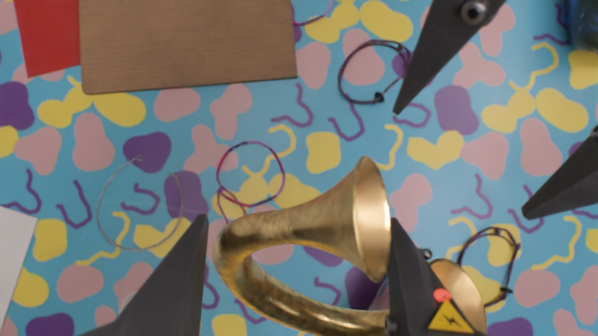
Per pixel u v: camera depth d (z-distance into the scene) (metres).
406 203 0.456
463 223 0.455
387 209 0.149
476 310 0.178
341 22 0.471
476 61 0.469
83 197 0.455
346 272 0.451
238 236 0.147
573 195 0.140
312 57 0.468
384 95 0.465
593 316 0.448
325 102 0.464
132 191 0.456
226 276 0.165
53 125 0.461
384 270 0.137
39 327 0.445
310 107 0.464
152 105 0.463
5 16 0.470
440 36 0.129
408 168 0.459
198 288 0.145
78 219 0.453
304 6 0.472
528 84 0.467
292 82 0.466
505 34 0.471
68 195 0.455
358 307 0.448
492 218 0.456
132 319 0.123
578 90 0.467
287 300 0.187
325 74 0.467
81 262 0.450
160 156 0.459
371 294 0.449
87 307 0.447
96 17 0.465
